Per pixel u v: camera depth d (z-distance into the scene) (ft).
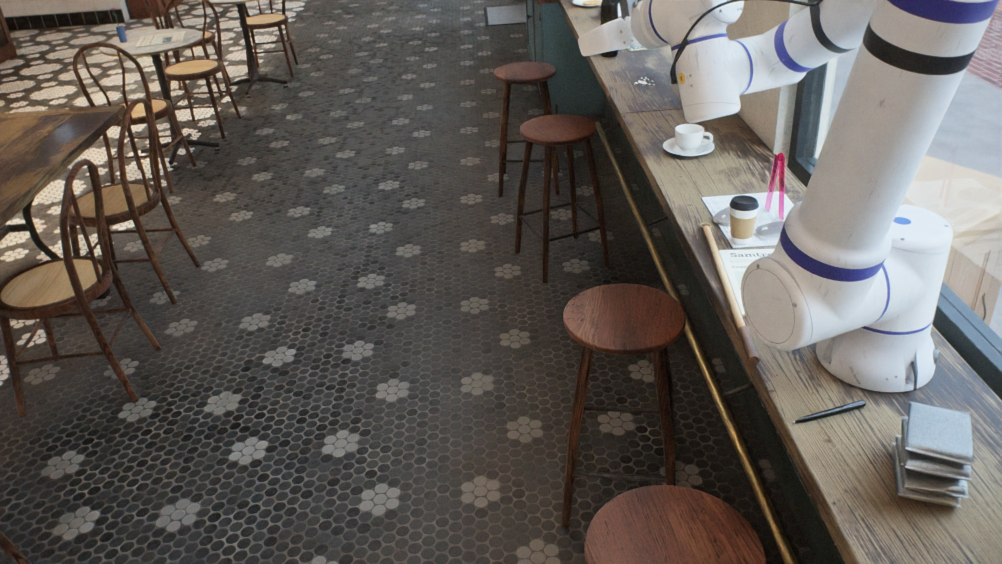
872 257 3.925
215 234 14.067
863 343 4.606
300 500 8.447
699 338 10.541
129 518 8.368
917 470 3.757
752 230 6.147
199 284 12.562
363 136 17.931
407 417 9.507
